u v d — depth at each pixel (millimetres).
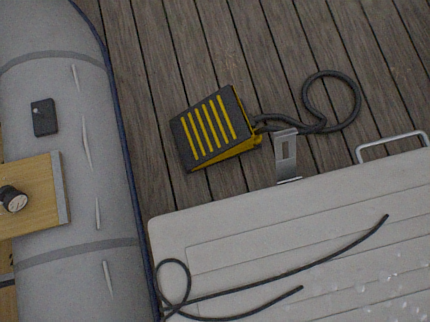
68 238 904
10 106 1029
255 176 1274
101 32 1461
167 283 650
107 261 919
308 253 654
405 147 1281
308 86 1339
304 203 680
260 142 1293
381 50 1396
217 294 631
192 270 651
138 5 1490
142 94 1378
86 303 864
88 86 1081
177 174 1286
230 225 674
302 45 1410
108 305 881
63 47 1081
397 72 1362
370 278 636
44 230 909
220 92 1213
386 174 689
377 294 631
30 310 877
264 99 1353
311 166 1276
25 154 971
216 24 1451
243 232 669
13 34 1071
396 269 638
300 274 642
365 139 1295
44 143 972
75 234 909
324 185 688
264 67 1390
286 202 681
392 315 618
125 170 1103
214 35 1438
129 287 934
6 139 1025
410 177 685
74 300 862
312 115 1328
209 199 1257
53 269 880
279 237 661
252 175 1275
